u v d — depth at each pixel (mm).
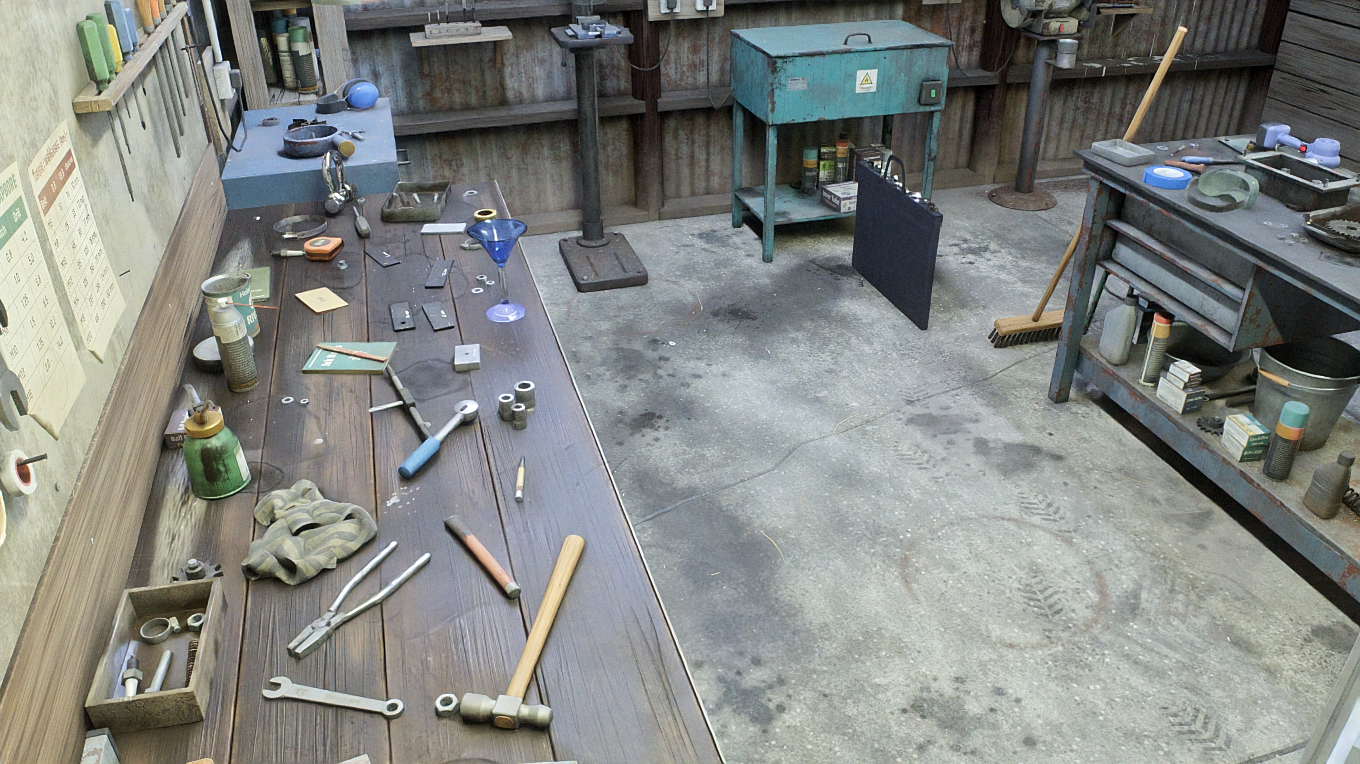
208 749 1120
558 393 1781
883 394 3469
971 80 4946
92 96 1452
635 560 1396
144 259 1716
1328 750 1822
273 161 2769
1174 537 2791
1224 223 2525
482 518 1480
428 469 1587
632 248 4457
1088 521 2859
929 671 2383
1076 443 3199
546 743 1128
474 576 1371
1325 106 5122
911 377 3566
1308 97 5215
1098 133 5497
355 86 3164
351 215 2540
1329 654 2396
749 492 2999
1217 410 2948
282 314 2063
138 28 1890
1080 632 2483
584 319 3979
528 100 4563
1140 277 3038
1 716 928
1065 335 3290
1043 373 3581
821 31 4311
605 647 1255
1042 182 5297
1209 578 2642
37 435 1136
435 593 1342
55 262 1277
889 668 2393
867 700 2310
